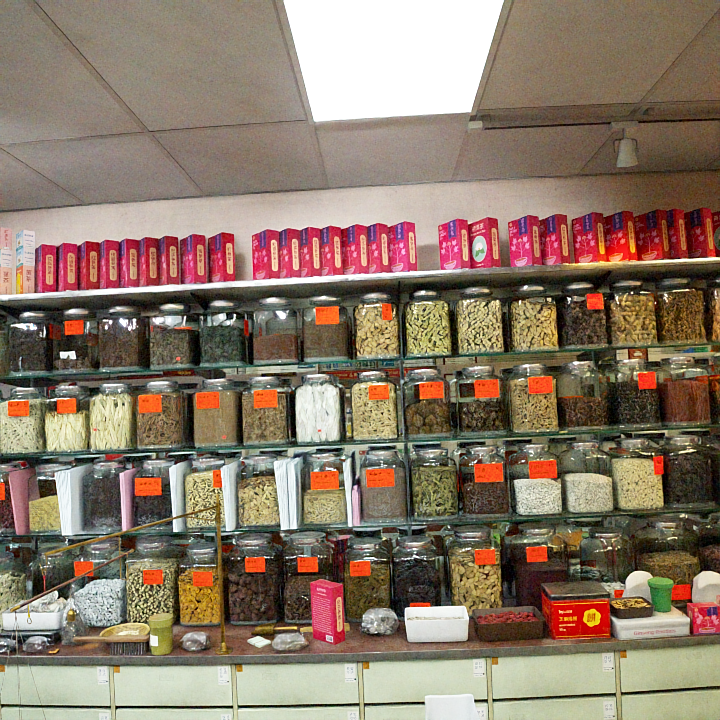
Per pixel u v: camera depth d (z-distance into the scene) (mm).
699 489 2541
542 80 1996
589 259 2587
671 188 2898
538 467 2572
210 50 1739
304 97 2020
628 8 1611
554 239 2582
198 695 2309
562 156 2669
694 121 2228
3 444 2678
